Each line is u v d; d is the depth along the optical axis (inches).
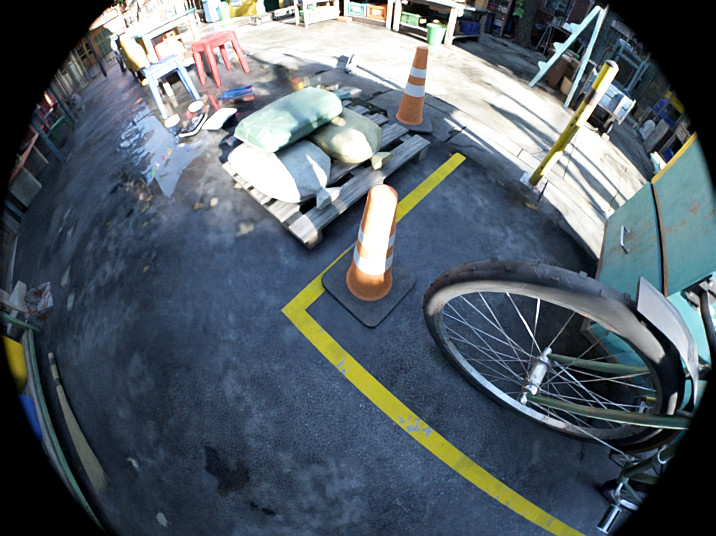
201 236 37.18
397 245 37.23
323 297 33.53
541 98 68.44
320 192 34.07
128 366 27.42
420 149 42.03
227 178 42.73
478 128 52.39
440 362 30.24
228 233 37.47
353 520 21.50
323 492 23.08
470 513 21.43
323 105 33.86
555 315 33.01
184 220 38.57
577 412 11.91
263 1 117.27
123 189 42.75
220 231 37.62
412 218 39.45
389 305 32.42
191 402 26.58
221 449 24.40
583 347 30.66
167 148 48.18
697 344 8.03
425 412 27.60
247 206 39.80
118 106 67.88
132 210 39.86
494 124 54.12
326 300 33.37
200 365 28.80
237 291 33.45
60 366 24.76
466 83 64.70
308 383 28.80
